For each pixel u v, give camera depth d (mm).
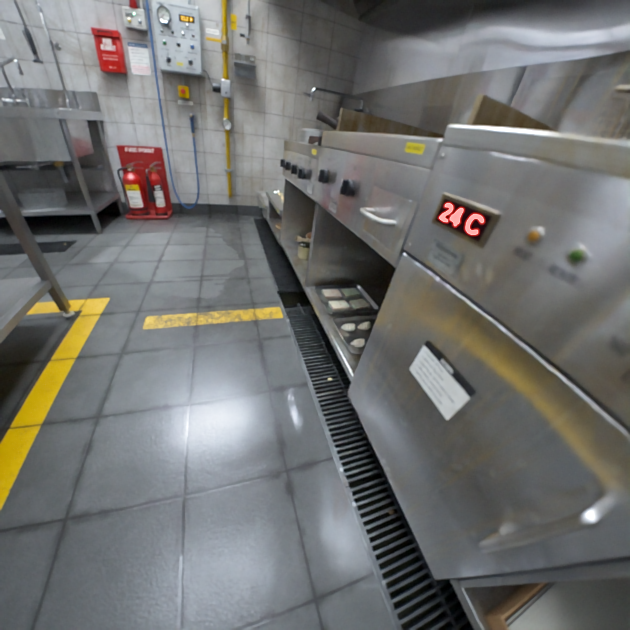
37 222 1898
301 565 538
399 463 541
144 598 448
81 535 508
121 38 1534
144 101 1839
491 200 297
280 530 589
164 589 466
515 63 914
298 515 620
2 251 1462
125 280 1369
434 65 1312
